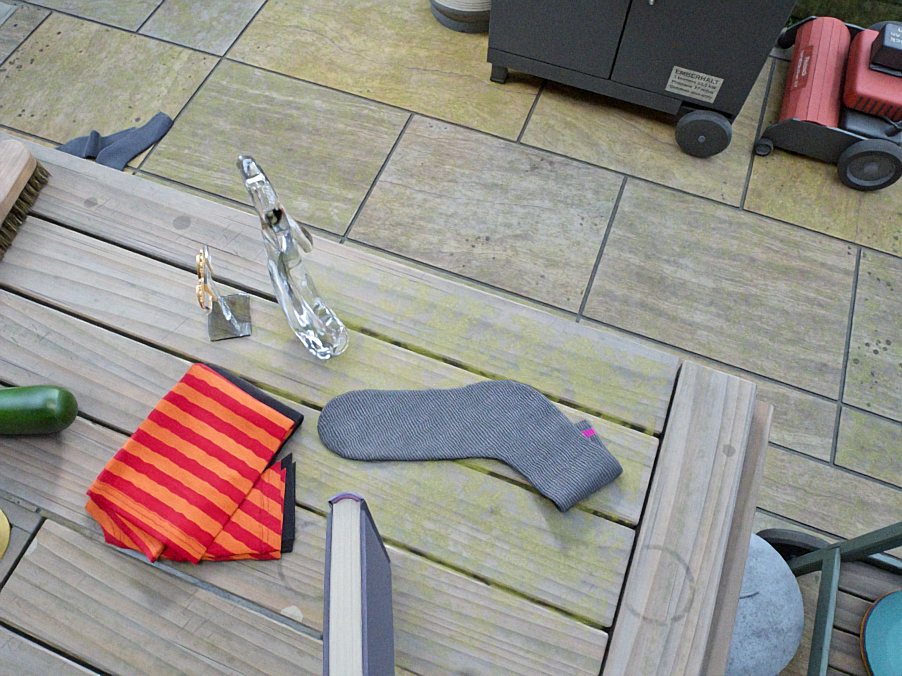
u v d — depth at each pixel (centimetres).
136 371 68.9
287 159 177.0
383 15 202.6
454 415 66.4
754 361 151.5
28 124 182.6
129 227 76.8
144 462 62.5
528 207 170.4
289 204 170.4
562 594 59.4
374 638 40.1
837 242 166.2
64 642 57.4
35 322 71.3
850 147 166.4
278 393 69.1
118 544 60.4
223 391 65.0
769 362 151.4
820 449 142.3
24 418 61.5
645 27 154.4
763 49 148.2
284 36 198.3
